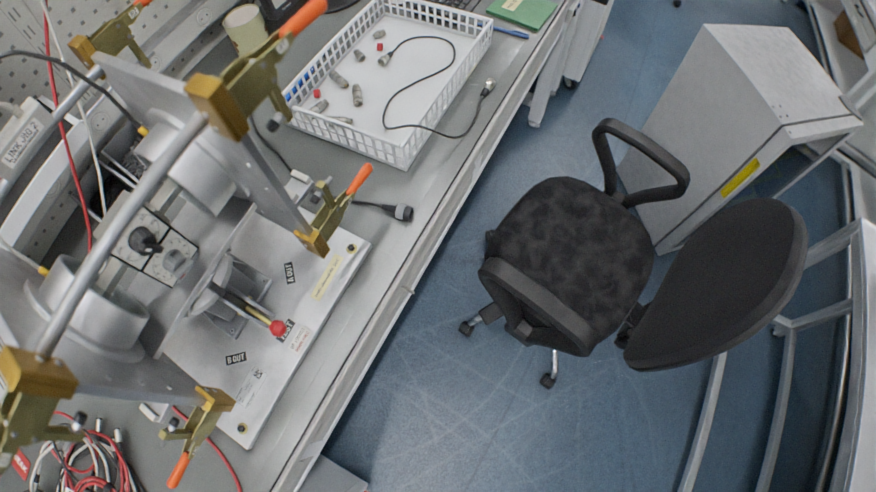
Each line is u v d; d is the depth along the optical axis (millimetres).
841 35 2007
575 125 1838
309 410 574
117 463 511
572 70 1778
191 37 804
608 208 1112
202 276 475
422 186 725
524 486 1239
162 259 411
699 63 1020
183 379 443
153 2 692
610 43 2099
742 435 1250
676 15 2263
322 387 589
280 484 536
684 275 859
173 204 727
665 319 781
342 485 1009
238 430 539
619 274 1034
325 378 594
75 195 673
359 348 623
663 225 1463
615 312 991
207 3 791
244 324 606
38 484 445
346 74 842
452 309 1499
